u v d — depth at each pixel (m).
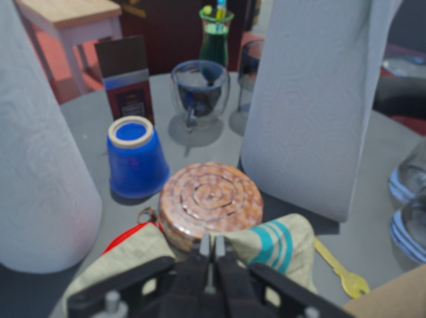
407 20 2.311
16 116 0.156
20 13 1.938
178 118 0.449
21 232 0.199
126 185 0.316
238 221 0.250
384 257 0.292
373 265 0.285
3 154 0.154
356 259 0.289
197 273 0.122
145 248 0.239
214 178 0.282
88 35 1.648
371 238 0.308
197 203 0.257
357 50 0.213
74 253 0.257
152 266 0.134
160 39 1.990
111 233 0.295
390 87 0.632
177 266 0.146
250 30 3.464
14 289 0.249
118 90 0.355
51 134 0.195
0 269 0.261
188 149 0.397
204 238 0.178
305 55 0.228
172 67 2.084
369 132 0.451
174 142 0.406
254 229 0.217
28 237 0.207
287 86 0.254
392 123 0.473
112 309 0.107
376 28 0.190
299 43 0.227
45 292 0.249
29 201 0.185
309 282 0.257
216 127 0.437
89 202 0.270
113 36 1.771
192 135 0.420
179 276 0.118
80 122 0.428
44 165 0.187
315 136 0.271
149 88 0.379
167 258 0.141
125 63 0.336
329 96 0.242
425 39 2.304
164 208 0.247
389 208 0.340
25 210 0.187
